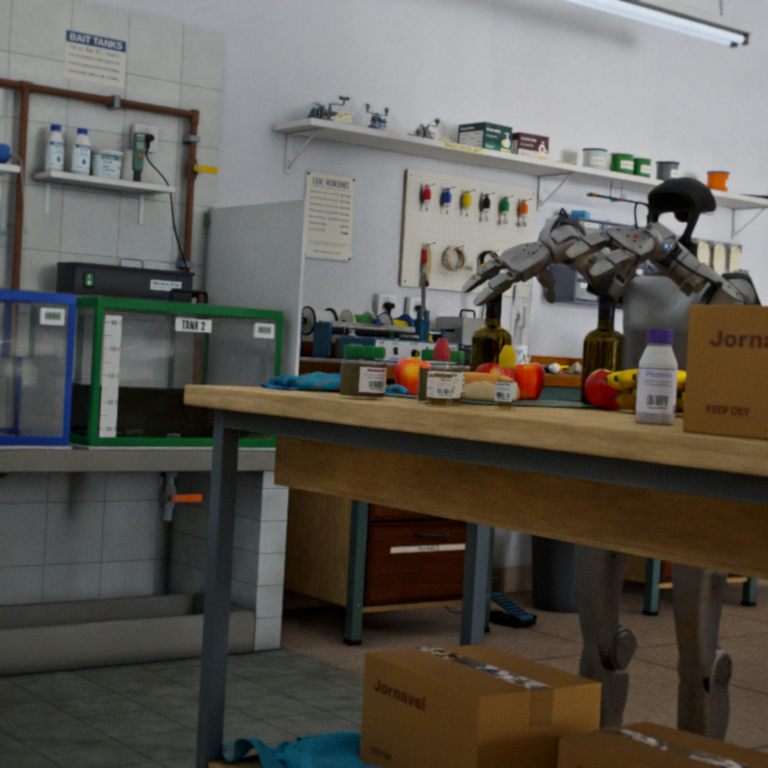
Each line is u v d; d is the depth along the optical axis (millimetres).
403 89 5296
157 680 3880
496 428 1840
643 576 5401
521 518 2012
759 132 6570
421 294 4901
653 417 1830
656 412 1829
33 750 3157
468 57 5480
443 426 1926
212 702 2480
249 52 4882
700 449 1570
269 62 4933
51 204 4456
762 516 1680
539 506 1984
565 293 5714
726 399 1613
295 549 4781
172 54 4687
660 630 5079
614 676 2896
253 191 4920
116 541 4654
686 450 1586
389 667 2453
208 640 2482
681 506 1779
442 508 2152
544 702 2312
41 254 4444
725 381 1615
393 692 2440
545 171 5597
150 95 4646
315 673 4072
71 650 3938
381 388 2207
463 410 1968
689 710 2728
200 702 2497
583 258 2690
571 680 2383
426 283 5343
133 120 4613
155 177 4672
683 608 2703
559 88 5782
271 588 4356
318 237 5089
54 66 4439
